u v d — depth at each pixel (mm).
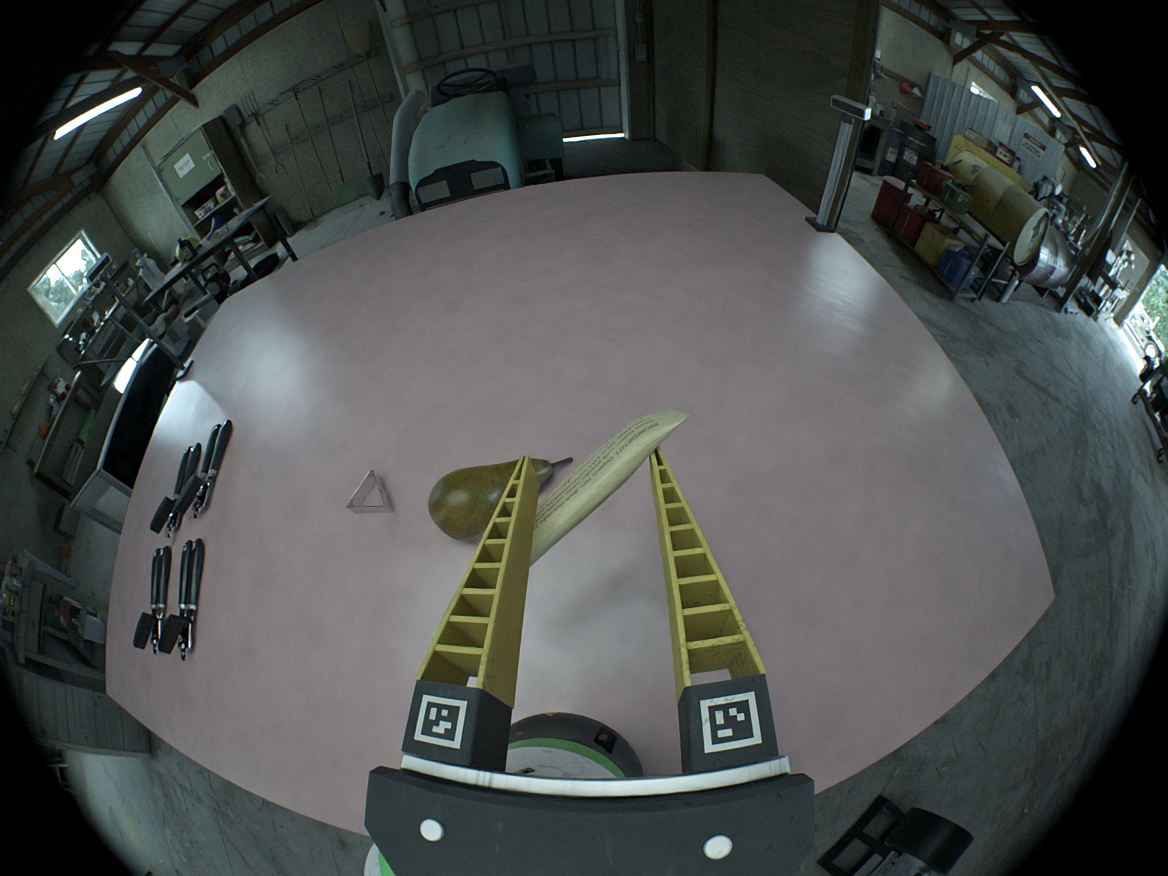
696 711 68
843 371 458
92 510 604
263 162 2468
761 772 57
